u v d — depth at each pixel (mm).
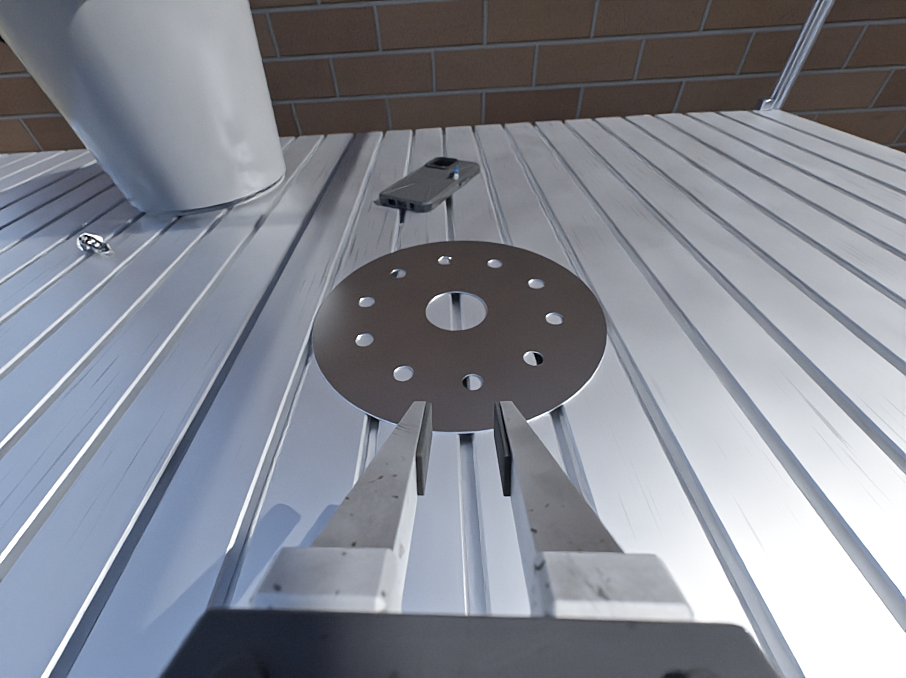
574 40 741
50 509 214
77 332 322
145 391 268
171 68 389
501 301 321
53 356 301
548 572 60
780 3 701
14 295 370
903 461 206
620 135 649
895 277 321
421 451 101
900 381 242
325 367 274
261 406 253
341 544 70
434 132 721
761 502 191
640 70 773
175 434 240
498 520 191
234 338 306
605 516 190
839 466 203
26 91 812
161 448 233
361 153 648
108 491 214
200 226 465
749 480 200
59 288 375
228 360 293
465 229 424
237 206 505
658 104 814
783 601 161
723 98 805
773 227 393
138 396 265
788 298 308
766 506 190
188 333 313
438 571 176
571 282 336
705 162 537
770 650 159
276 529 193
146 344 306
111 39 357
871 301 300
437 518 193
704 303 309
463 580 173
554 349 276
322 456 223
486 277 349
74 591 177
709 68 769
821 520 184
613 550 67
